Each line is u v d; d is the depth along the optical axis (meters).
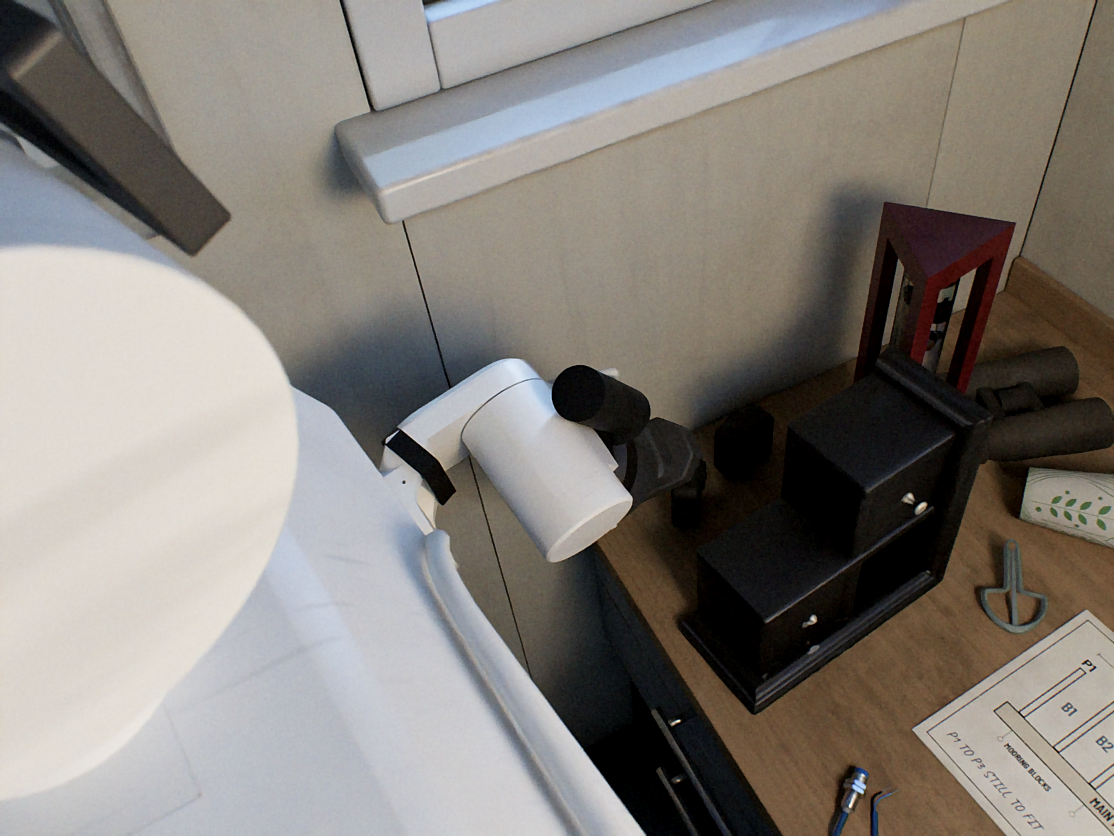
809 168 0.869
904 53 0.829
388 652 0.185
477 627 0.203
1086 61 0.931
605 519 0.563
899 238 0.762
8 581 0.091
